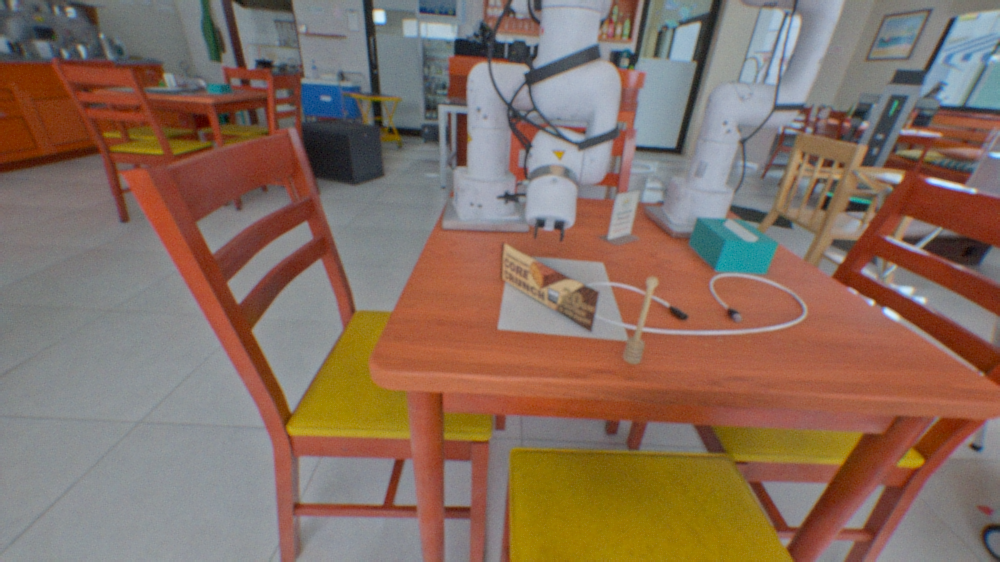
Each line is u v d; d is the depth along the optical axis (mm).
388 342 472
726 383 448
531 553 558
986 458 1354
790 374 470
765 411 517
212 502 1046
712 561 563
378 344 467
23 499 1021
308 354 1585
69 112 3745
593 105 561
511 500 627
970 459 1346
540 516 603
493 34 514
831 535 635
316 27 5662
